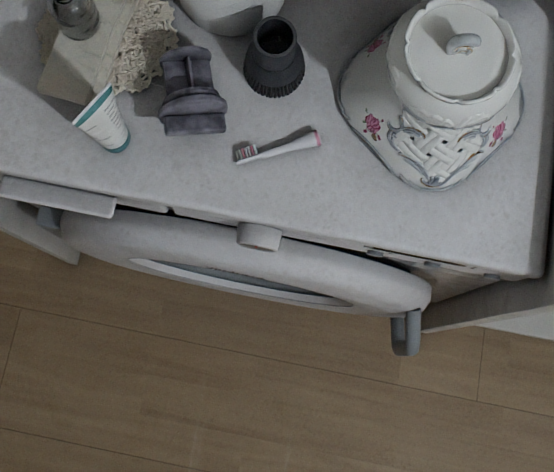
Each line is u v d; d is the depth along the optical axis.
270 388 1.660
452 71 0.816
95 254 1.244
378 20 0.996
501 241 0.921
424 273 1.230
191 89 0.908
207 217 1.001
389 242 0.920
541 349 1.688
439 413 1.650
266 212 0.928
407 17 0.845
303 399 1.654
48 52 0.973
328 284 1.068
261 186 0.936
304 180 0.939
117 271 1.723
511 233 0.924
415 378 1.669
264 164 0.943
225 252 1.046
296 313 1.703
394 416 1.647
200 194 0.933
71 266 1.725
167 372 1.666
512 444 1.635
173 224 1.061
